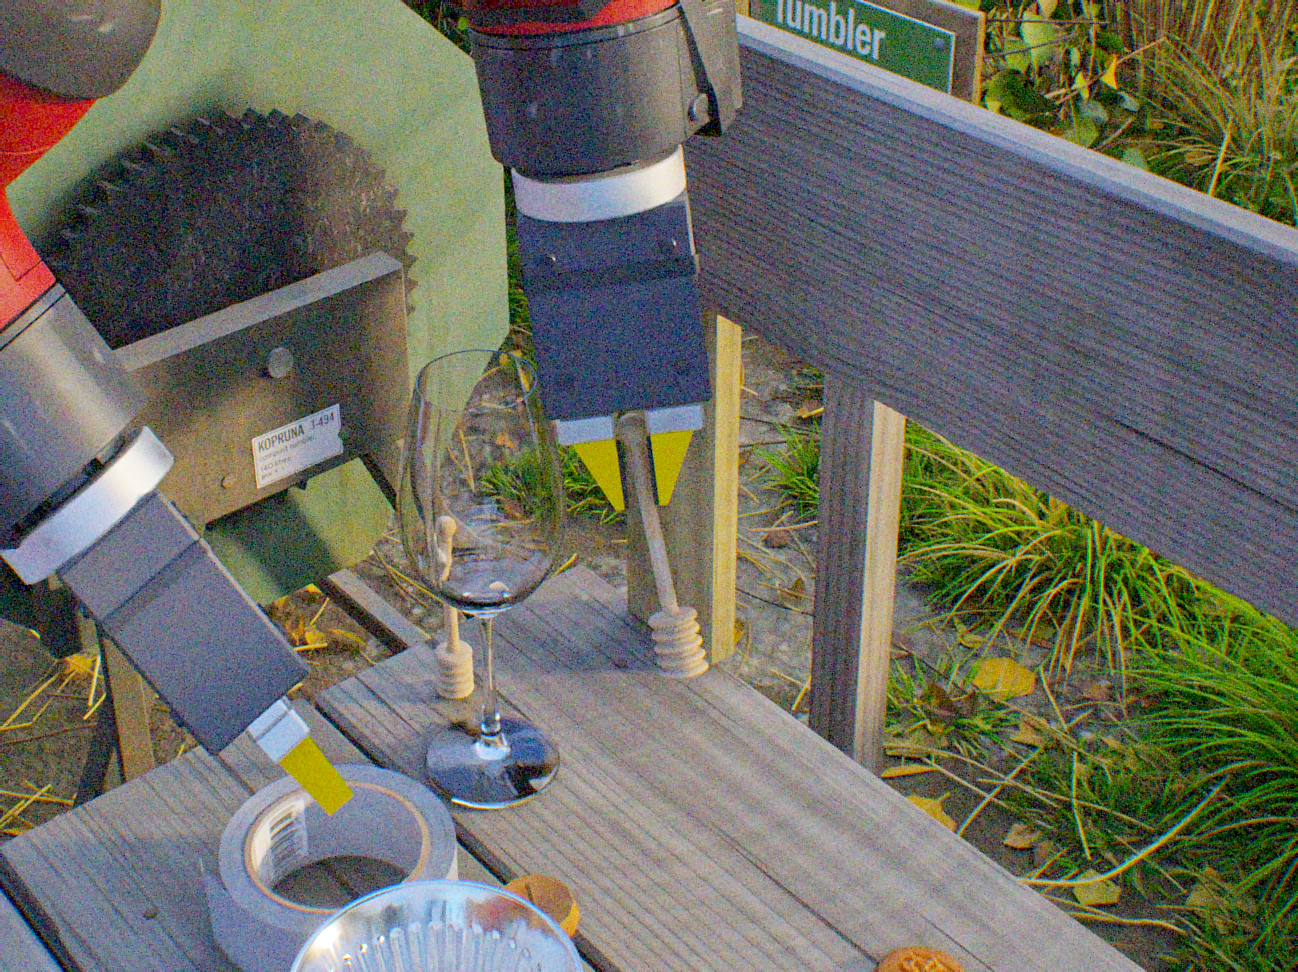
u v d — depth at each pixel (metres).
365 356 1.532
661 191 0.781
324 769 0.725
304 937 0.917
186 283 1.482
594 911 0.980
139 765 1.507
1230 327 0.740
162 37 1.425
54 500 0.697
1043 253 0.801
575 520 2.691
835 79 0.865
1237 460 0.756
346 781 0.999
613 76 0.750
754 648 2.445
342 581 2.229
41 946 0.980
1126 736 2.283
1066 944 0.949
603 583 1.203
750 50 0.902
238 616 0.702
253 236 1.502
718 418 1.055
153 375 1.421
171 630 0.697
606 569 2.594
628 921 0.973
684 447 0.834
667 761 1.068
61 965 0.978
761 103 0.908
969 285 0.839
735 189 0.941
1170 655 2.368
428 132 1.600
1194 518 0.782
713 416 1.053
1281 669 2.347
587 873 1.001
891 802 1.034
